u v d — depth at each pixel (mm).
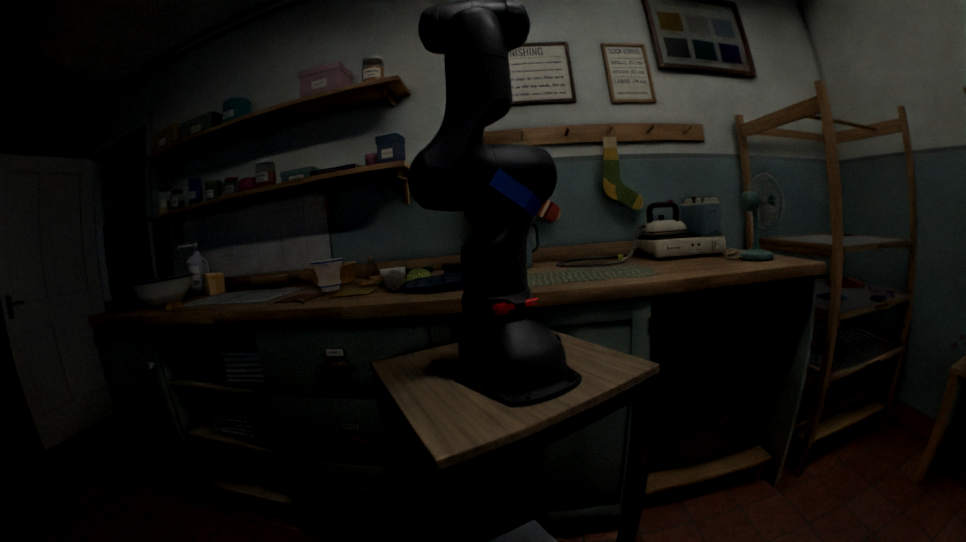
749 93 1336
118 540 732
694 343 1527
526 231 574
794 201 1384
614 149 1381
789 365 954
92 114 1647
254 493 1127
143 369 1074
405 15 1432
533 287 951
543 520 936
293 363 981
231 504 1166
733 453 1190
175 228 1666
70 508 754
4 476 627
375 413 979
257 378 1100
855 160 1163
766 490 939
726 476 1102
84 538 641
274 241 1617
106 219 2508
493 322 550
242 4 1392
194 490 1204
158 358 1059
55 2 580
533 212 572
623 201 1409
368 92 1373
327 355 966
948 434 476
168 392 1078
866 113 999
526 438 427
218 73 1535
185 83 1557
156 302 1197
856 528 544
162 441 1123
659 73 1376
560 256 1505
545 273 1170
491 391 516
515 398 487
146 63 1528
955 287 576
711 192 1429
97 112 1641
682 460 1110
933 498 375
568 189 1488
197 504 1113
